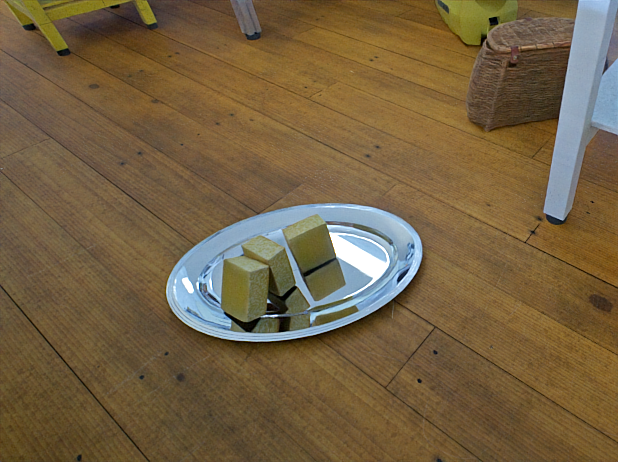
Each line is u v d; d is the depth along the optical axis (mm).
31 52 1434
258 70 1365
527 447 592
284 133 1120
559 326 727
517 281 792
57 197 936
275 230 861
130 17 1660
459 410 626
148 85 1288
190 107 1204
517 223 898
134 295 760
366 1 1818
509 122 1146
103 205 920
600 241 865
